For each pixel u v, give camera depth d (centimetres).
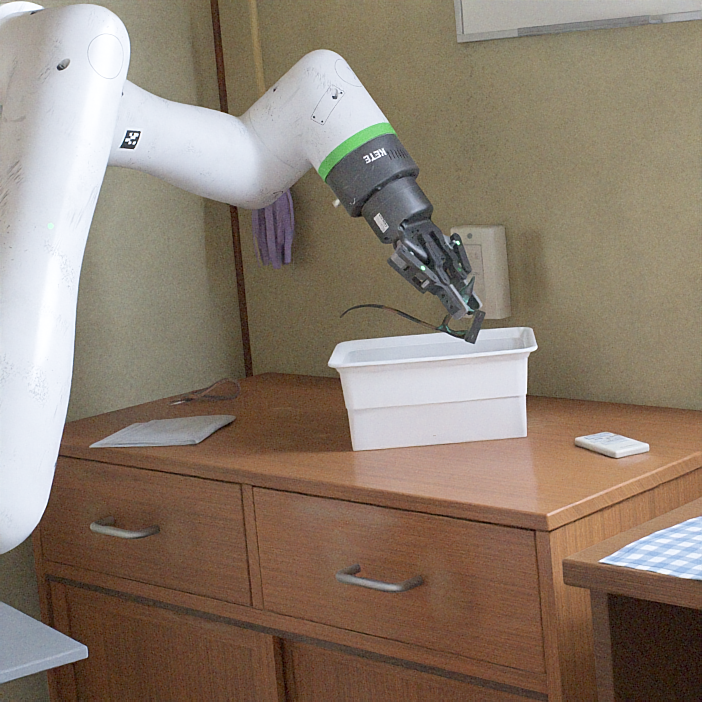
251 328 247.8
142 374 234.2
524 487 165.1
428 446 186.8
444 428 186.8
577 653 158.8
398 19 220.3
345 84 193.5
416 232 191.8
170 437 200.8
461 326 219.8
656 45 193.8
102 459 200.1
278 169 196.6
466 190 216.2
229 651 191.3
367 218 192.6
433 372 185.2
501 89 210.1
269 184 197.9
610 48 198.2
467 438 187.3
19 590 219.0
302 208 237.2
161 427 207.3
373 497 169.7
